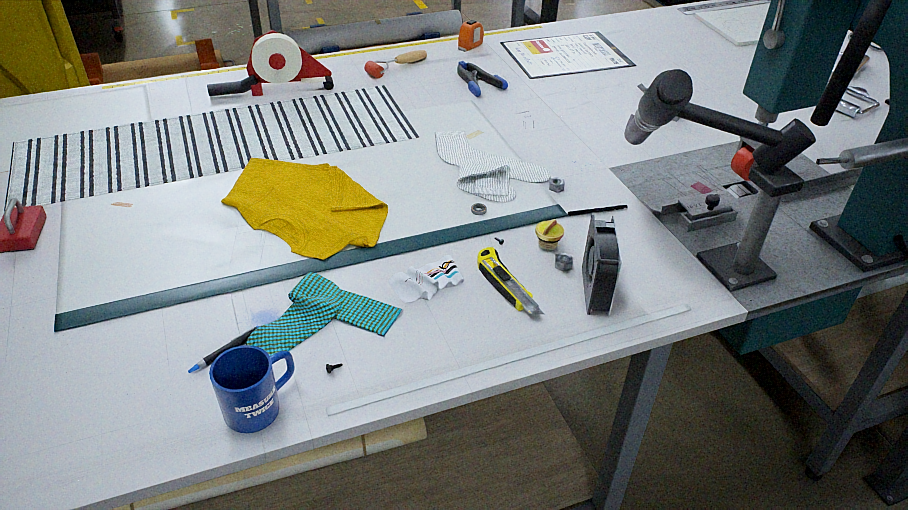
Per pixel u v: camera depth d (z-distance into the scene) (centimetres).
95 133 158.6
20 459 95.5
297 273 124.3
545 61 190.9
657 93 102.6
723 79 185.4
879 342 162.3
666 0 374.3
